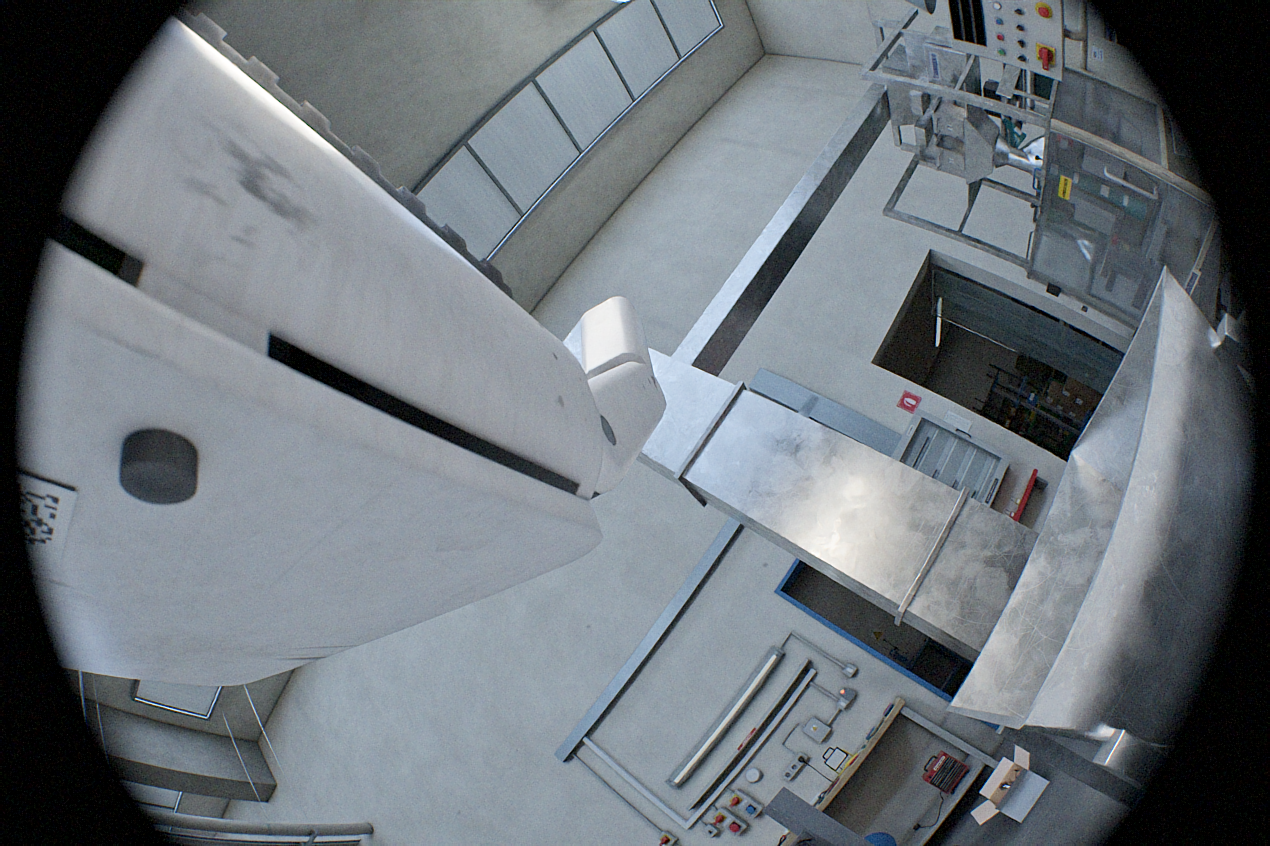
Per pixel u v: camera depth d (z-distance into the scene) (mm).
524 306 6128
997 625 858
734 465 1491
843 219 5050
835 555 1250
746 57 6742
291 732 5135
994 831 1749
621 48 5306
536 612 4593
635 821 3471
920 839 2336
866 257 4759
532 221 5682
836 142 2282
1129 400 655
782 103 6239
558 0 4462
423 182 4513
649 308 5532
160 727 3946
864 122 2287
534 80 4785
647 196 6347
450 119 4432
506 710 4288
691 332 2132
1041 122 1364
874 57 1812
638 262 5888
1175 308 420
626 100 5742
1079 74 1347
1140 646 341
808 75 6341
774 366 4683
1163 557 358
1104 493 822
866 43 5647
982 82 4915
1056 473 3283
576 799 3713
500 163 5052
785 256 2238
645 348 124
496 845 3726
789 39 6422
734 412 1567
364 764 4566
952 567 1097
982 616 1011
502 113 4774
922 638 6714
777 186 5592
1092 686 346
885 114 2421
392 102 3937
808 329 4697
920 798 2775
